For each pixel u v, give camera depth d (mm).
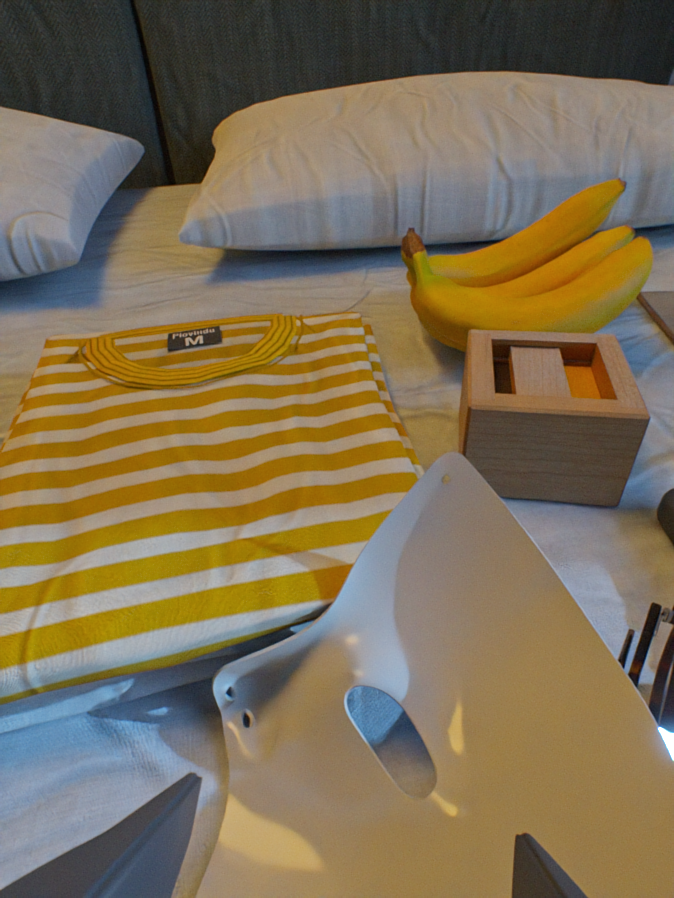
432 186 533
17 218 484
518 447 285
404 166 531
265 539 235
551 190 548
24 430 304
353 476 267
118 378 340
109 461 283
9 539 241
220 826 190
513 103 572
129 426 301
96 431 302
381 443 285
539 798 158
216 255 615
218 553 230
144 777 203
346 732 191
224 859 181
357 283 546
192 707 222
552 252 446
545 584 198
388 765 204
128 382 336
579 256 432
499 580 206
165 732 215
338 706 193
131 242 657
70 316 506
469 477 211
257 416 308
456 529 213
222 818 192
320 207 529
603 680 171
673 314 466
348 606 212
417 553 216
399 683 196
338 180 527
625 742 153
